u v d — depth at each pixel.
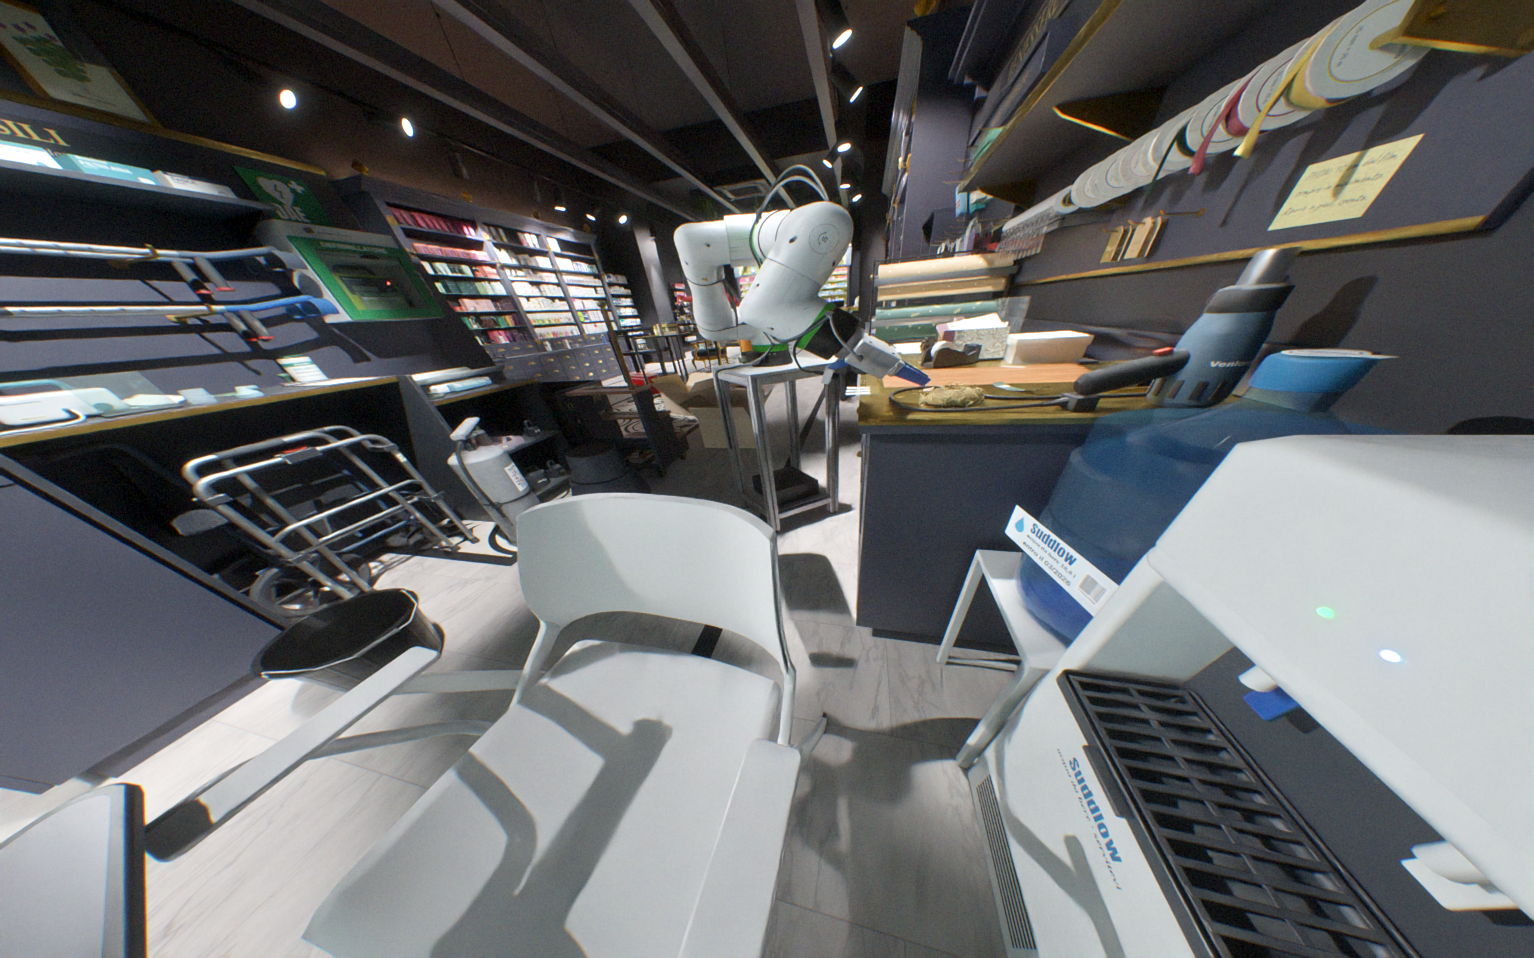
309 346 1.510
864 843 0.683
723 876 0.275
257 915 0.658
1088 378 0.549
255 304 1.269
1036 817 0.479
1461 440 0.213
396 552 1.763
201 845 0.759
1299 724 0.297
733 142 5.983
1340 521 0.195
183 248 1.221
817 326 0.580
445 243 4.528
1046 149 1.056
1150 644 0.373
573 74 3.426
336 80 3.584
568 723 0.569
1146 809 0.303
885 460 0.680
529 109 5.176
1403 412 0.419
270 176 1.387
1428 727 0.162
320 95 3.486
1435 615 0.162
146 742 0.931
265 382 1.403
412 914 0.386
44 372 1.023
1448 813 0.156
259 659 0.929
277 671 0.882
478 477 1.455
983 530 0.736
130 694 0.896
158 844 0.318
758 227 0.749
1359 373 0.309
